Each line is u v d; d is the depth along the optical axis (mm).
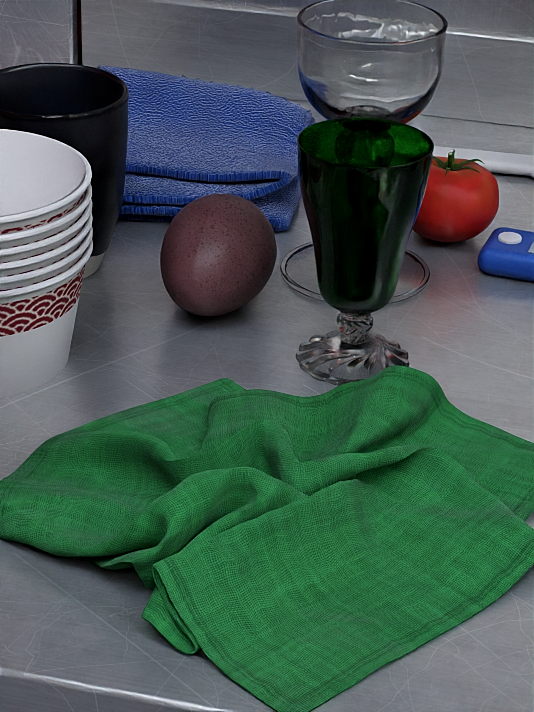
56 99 1008
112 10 1257
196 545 725
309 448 845
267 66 1247
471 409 887
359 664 706
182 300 935
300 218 1081
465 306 985
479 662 713
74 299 890
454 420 867
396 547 777
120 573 759
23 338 869
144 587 750
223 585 725
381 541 779
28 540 763
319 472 769
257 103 1144
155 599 718
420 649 719
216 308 937
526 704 691
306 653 712
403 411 836
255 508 740
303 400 874
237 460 792
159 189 1068
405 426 844
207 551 726
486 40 1201
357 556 764
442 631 728
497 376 917
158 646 716
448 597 748
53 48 1274
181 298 934
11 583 750
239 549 733
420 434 857
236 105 1144
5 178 929
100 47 1272
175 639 713
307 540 755
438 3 1206
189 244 933
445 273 1020
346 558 761
